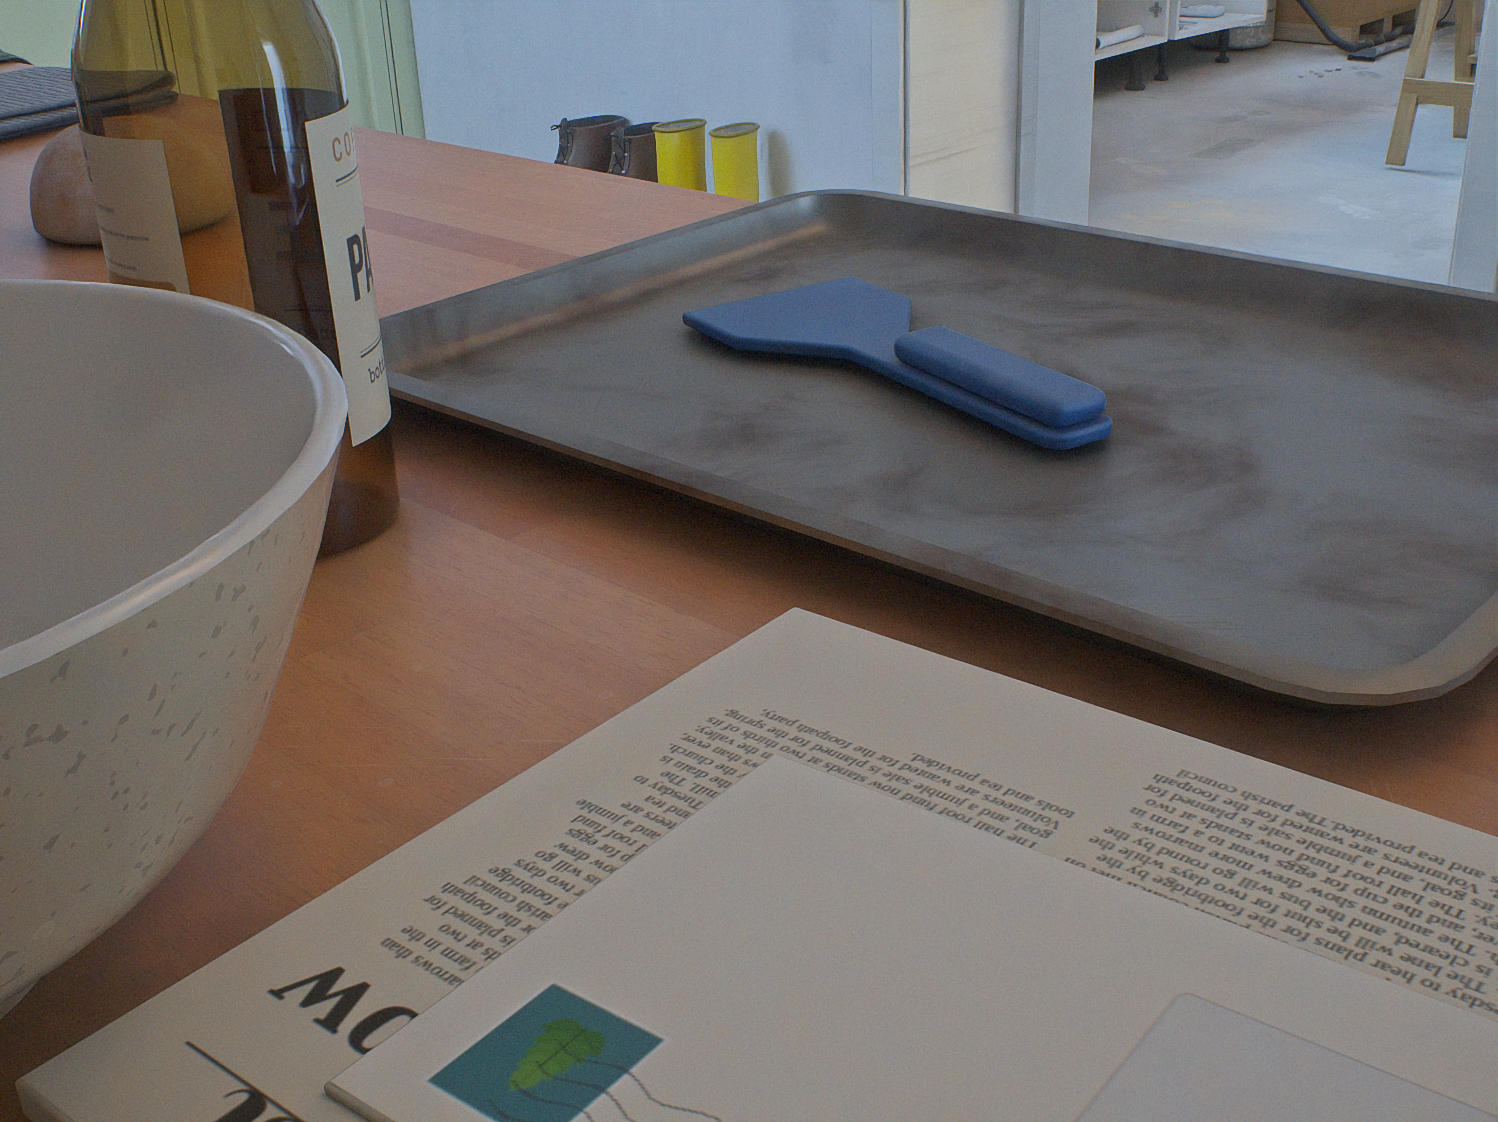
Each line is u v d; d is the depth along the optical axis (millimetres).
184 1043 263
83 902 236
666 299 626
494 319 591
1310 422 491
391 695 373
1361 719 348
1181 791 314
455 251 704
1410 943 273
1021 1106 241
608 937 279
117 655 211
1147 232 4102
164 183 391
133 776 228
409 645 394
